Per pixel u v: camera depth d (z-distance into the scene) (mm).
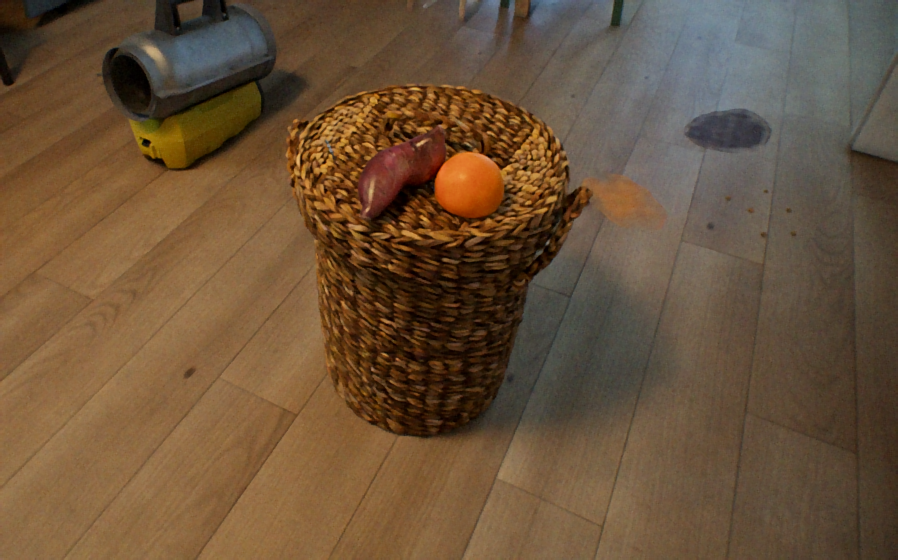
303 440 1292
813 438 1298
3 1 2884
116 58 1819
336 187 1028
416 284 1026
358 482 1227
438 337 1096
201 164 1979
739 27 2701
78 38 2613
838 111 2214
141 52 1729
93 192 1877
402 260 961
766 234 1741
